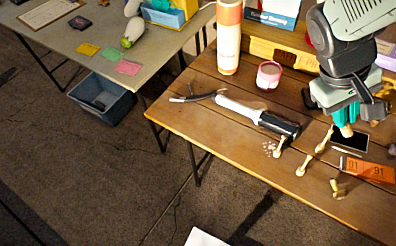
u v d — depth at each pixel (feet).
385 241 1.959
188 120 2.805
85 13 4.303
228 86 3.045
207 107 2.895
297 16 2.912
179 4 3.643
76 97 5.965
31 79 7.148
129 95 5.842
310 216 4.389
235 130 2.674
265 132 2.626
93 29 4.004
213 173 5.017
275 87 2.880
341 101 1.329
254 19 3.178
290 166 2.386
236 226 4.404
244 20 3.233
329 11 0.924
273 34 3.020
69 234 4.581
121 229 4.552
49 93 6.756
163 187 4.942
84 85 6.035
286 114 2.733
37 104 6.561
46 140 5.858
